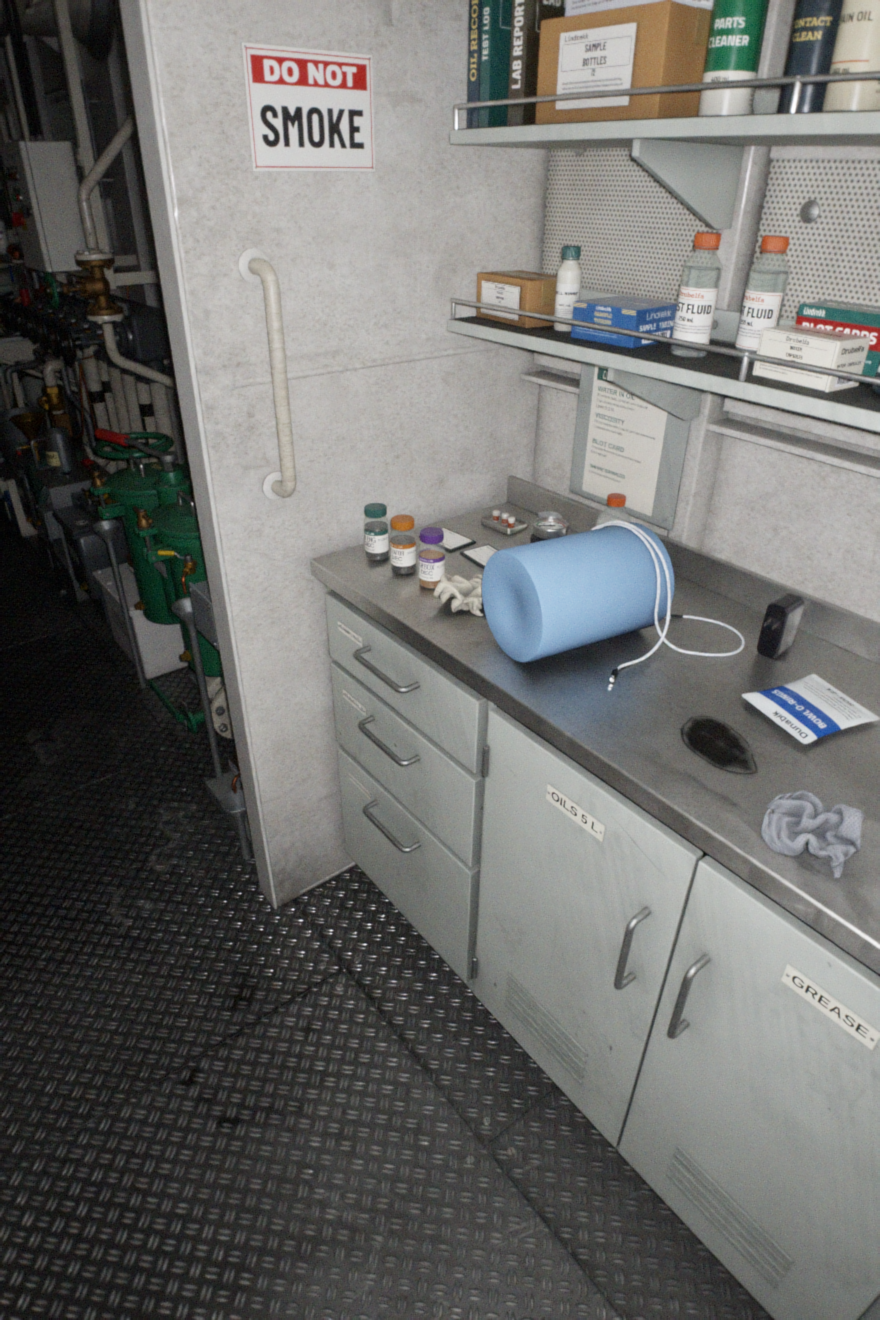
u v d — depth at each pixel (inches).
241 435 51.30
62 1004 64.86
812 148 42.01
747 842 33.55
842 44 31.40
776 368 38.38
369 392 55.97
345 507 59.00
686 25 37.28
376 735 59.61
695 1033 40.20
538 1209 52.01
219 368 48.45
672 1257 49.49
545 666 45.53
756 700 42.15
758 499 53.27
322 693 65.67
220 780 86.57
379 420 57.53
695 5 37.58
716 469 54.81
